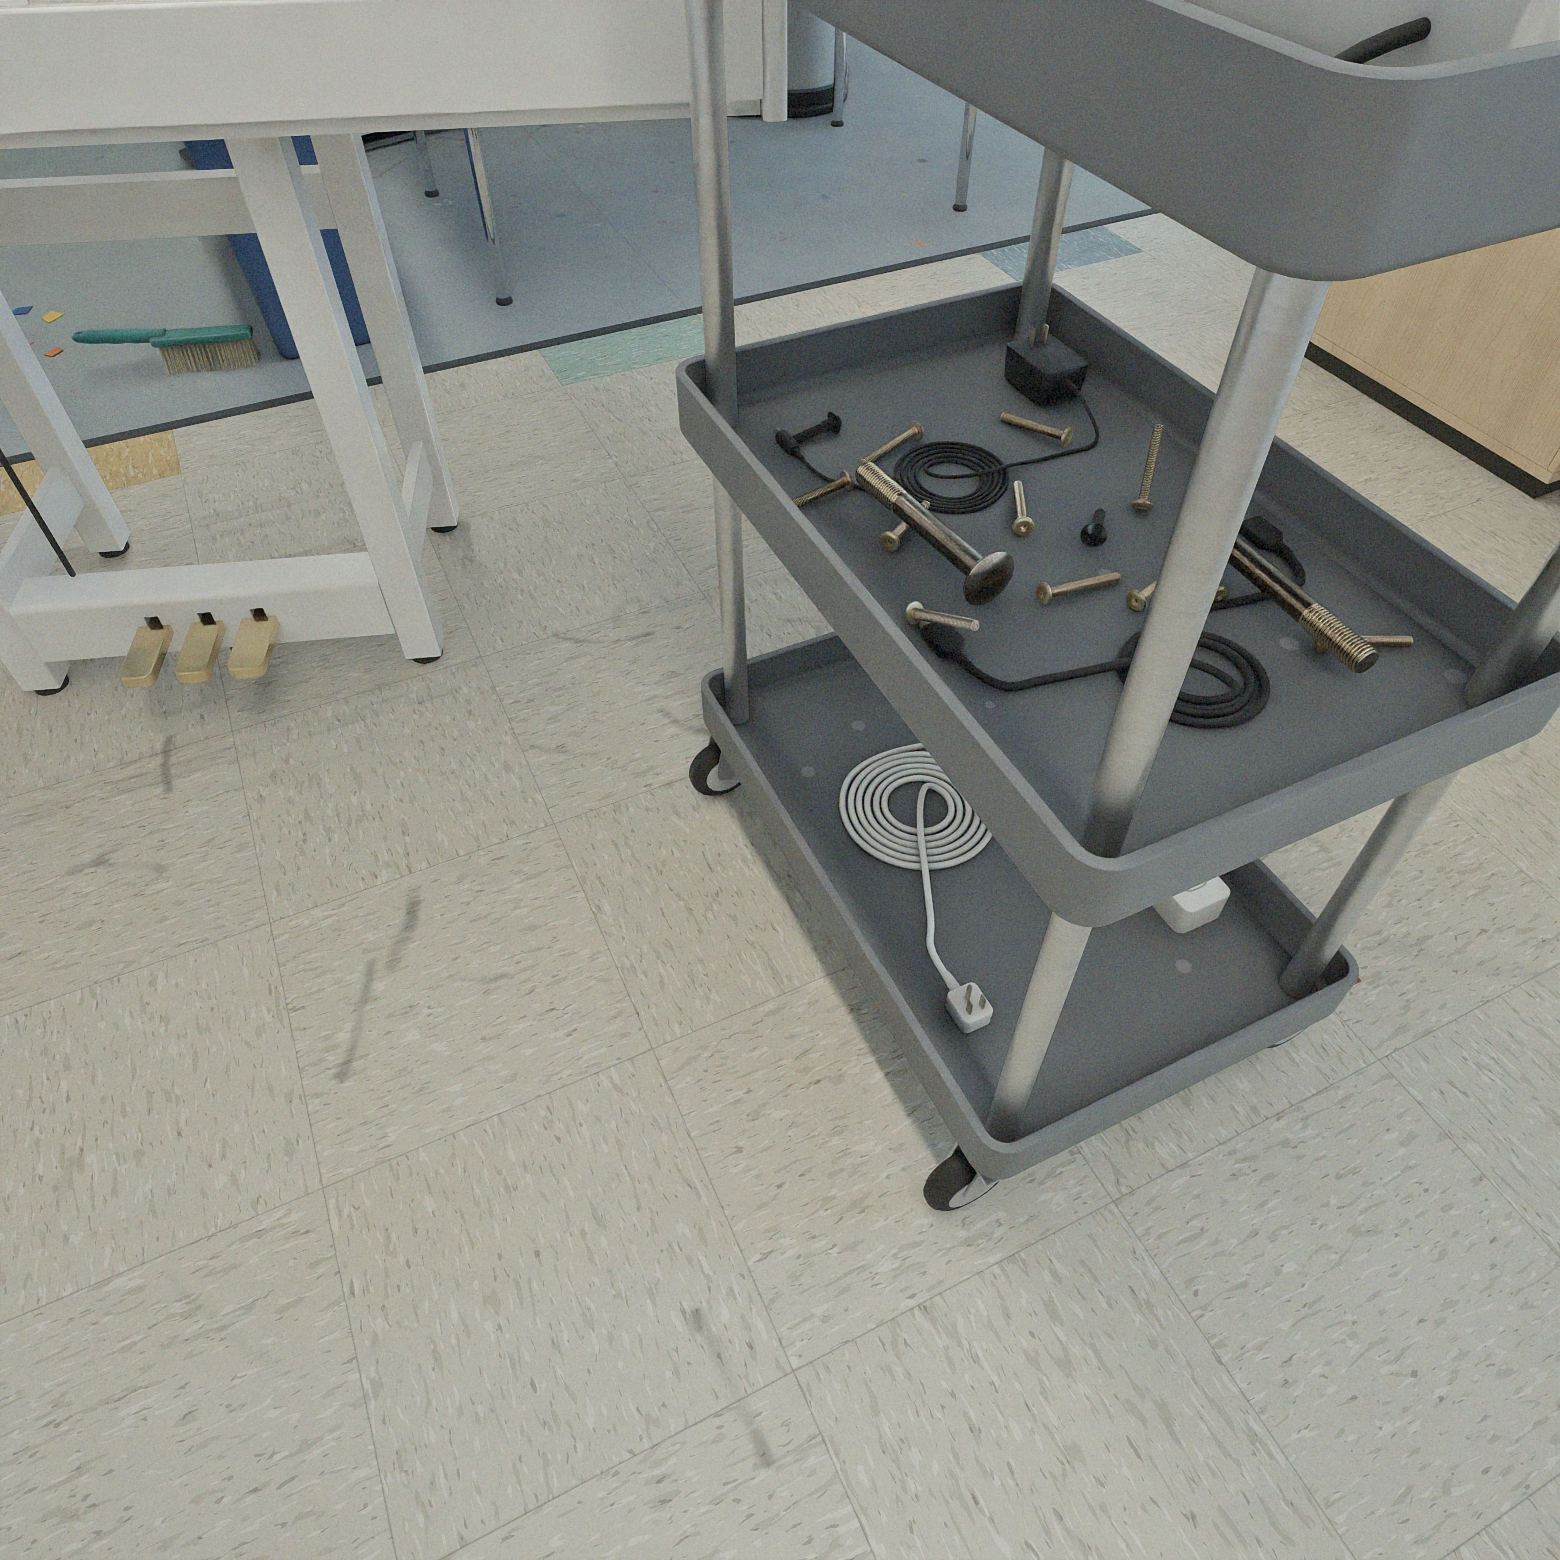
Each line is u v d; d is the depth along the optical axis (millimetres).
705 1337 867
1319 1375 849
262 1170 957
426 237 2252
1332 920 865
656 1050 1033
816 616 1452
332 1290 891
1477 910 1137
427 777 1263
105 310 2039
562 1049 1034
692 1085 1009
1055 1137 826
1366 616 747
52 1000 1070
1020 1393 841
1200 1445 817
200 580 1289
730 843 1198
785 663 1189
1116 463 872
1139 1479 803
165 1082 1012
